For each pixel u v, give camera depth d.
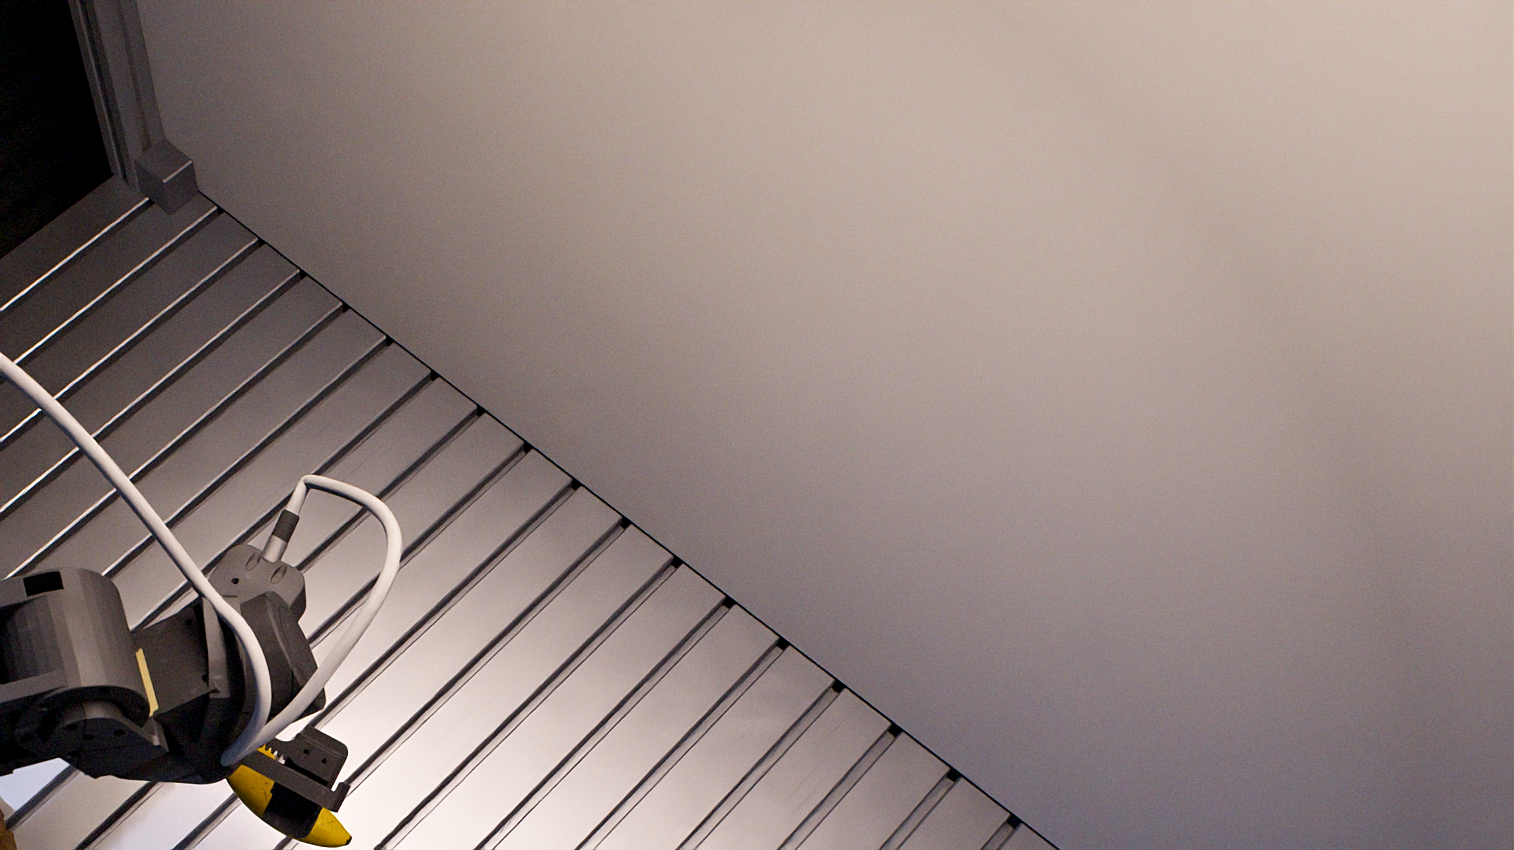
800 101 0.655
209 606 0.579
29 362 1.109
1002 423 0.704
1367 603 0.623
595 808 0.944
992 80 0.578
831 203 0.685
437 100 0.850
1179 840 0.831
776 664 0.983
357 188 0.984
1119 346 0.623
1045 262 0.620
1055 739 0.849
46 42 1.899
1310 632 0.656
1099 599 0.740
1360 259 0.521
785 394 0.807
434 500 1.040
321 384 1.083
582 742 0.964
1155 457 0.650
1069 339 0.639
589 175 0.798
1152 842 0.850
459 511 1.050
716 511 0.941
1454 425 0.539
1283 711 0.702
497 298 0.953
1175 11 0.507
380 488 1.045
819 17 0.616
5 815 0.950
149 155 1.129
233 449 1.061
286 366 1.090
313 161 1.001
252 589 0.677
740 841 0.933
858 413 0.774
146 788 0.961
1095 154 0.568
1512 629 0.581
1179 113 0.532
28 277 1.129
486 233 0.910
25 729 0.546
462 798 0.948
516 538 1.039
